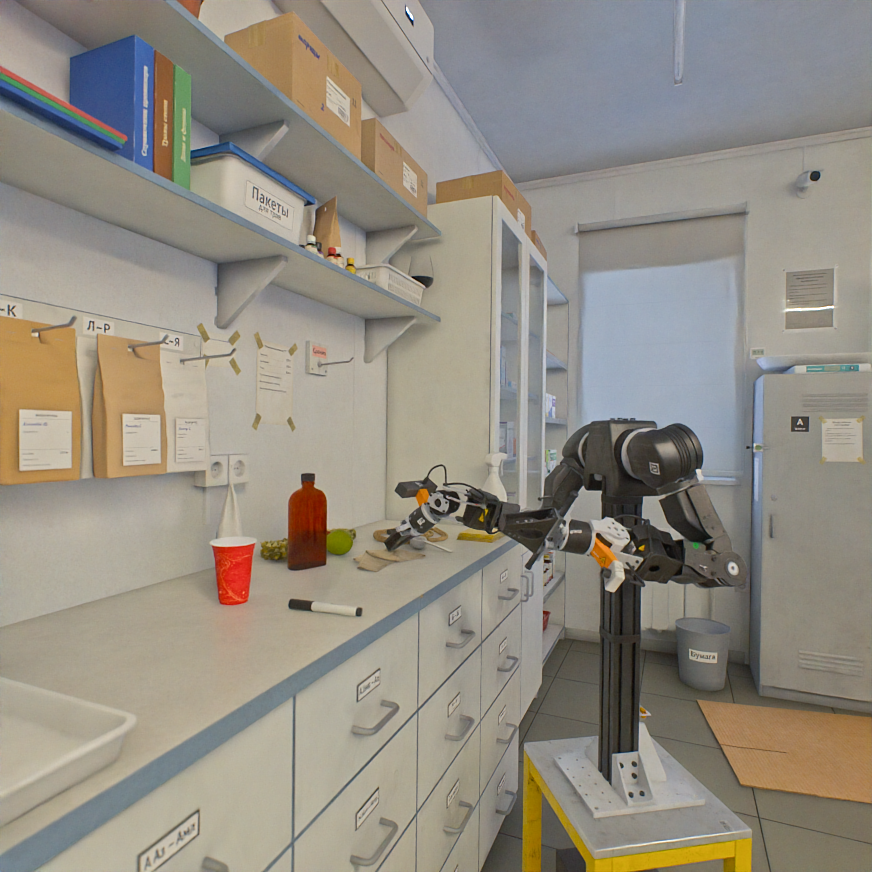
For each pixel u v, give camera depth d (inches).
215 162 42.13
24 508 36.39
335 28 61.47
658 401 127.03
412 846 43.49
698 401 123.91
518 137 117.91
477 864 58.19
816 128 113.04
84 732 22.00
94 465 37.15
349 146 55.70
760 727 94.00
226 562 39.46
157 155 36.81
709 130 114.30
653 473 40.84
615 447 45.45
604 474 46.52
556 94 102.87
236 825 25.85
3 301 34.50
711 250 123.12
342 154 54.58
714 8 81.73
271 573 49.05
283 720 28.89
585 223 133.81
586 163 128.81
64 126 29.58
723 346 122.08
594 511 132.98
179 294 47.51
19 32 35.73
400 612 39.73
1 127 28.54
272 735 28.11
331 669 31.80
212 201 42.52
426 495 52.37
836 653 100.73
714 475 122.47
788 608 103.55
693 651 108.46
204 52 40.09
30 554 36.77
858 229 113.36
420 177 70.90
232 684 27.39
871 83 98.49
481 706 58.75
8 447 31.15
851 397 99.91
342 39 63.18
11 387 31.39
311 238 53.63
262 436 57.26
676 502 40.30
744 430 120.00
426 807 45.89
